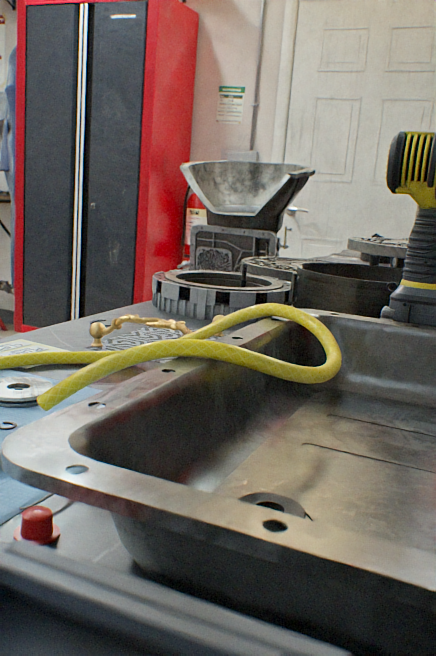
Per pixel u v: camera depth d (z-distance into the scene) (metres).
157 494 0.232
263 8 3.443
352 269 0.944
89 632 0.141
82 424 0.293
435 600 0.188
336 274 0.942
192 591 0.267
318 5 3.347
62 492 0.240
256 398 0.481
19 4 3.527
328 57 3.368
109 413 0.311
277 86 3.501
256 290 0.869
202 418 0.397
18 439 0.271
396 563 0.200
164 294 0.880
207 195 2.438
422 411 0.539
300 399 0.543
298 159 3.523
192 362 0.409
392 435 0.479
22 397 0.479
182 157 3.681
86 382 0.417
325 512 0.355
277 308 0.568
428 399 0.564
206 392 0.403
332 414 0.515
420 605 0.191
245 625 0.129
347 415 0.515
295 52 3.434
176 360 0.411
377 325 0.589
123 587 0.138
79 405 0.317
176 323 0.628
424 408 0.548
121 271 3.550
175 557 0.259
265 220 2.268
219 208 2.453
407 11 3.182
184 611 0.132
